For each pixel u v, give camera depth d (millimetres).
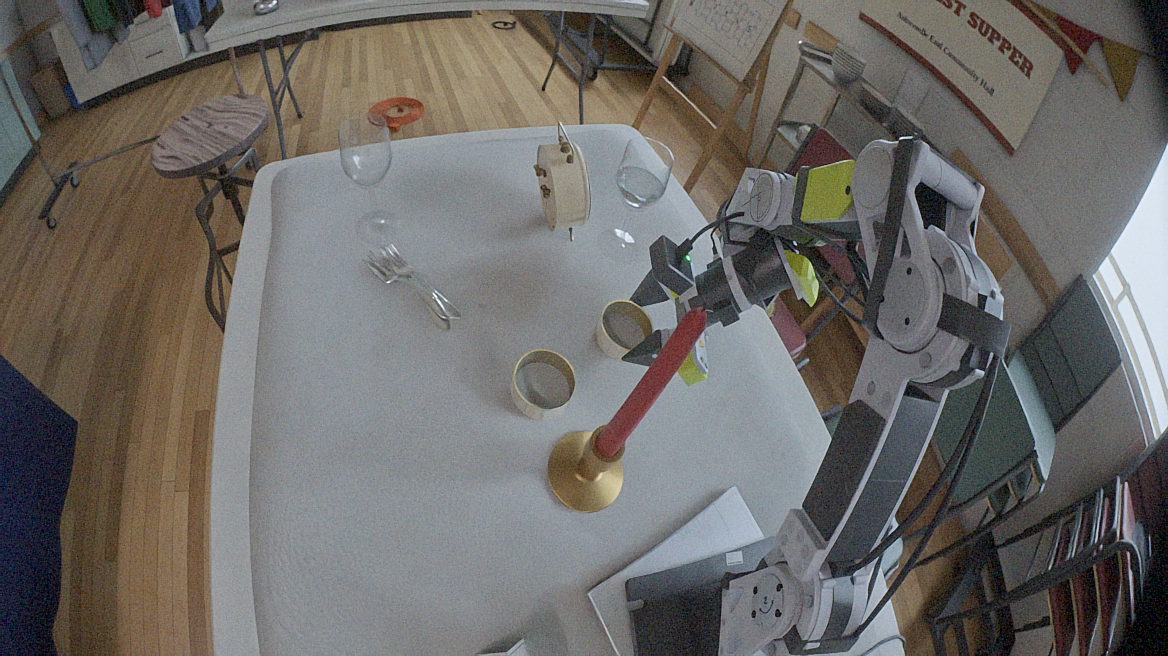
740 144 2175
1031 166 509
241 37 1241
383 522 367
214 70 2739
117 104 2580
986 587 603
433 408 439
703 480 391
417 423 428
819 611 163
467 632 312
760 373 460
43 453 835
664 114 2361
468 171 664
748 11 1318
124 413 1140
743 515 354
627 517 373
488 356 477
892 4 929
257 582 322
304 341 472
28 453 765
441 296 511
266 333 481
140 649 727
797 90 1658
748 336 497
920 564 744
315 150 1992
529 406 420
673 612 298
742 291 370
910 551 847
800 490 367
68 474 936
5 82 1150
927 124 969
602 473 389
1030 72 396
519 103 2303
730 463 399
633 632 294
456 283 537
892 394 153
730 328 499
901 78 1035
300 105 2285
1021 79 447
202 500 1016
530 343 489
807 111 1631
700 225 626
